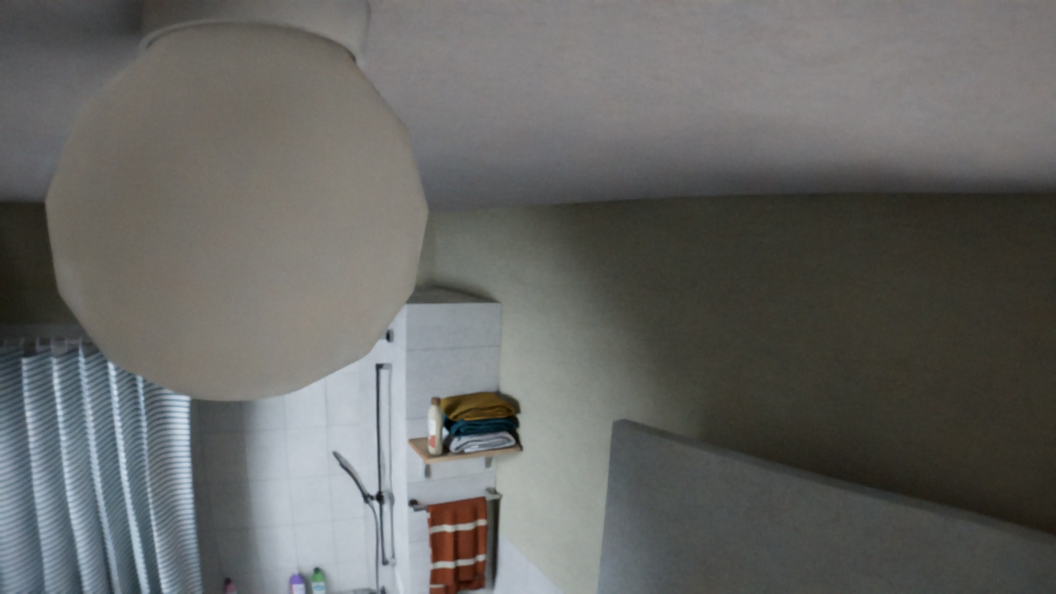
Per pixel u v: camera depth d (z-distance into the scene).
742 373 1.151
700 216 1.258
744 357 1.147
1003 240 0.676
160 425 1.709
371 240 0.224
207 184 0.176
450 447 1.874
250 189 0.183
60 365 1.449
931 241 0.786
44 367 1.477
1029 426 0.635
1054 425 0.607
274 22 0.213
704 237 1.248
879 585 0.713
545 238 1.847
